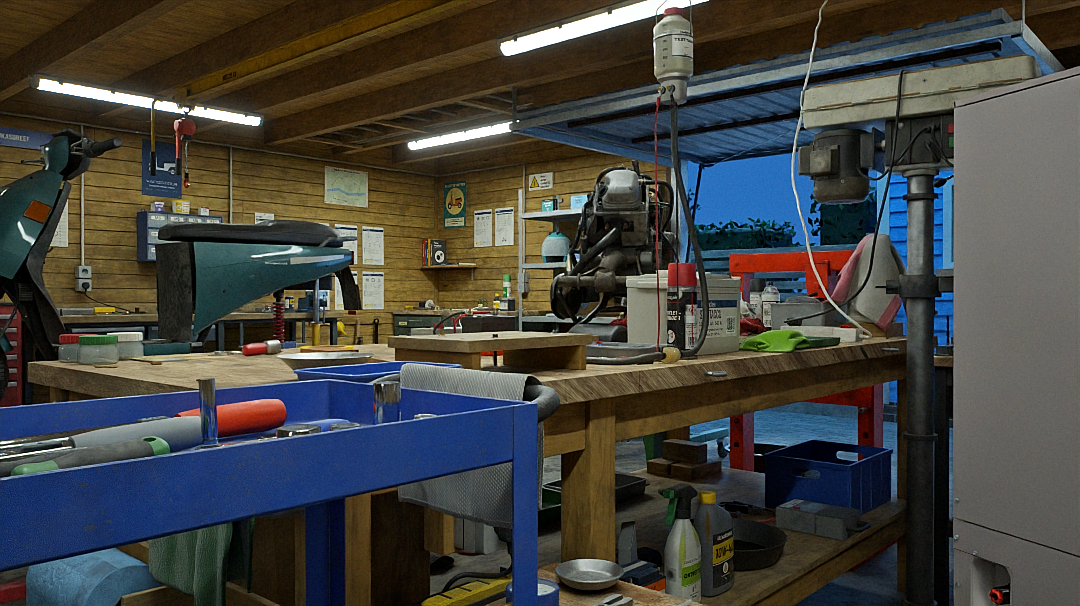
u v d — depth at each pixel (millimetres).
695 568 1746
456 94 4741
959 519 1361
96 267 5305
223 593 1002
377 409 680
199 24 3986
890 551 3140
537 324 6395
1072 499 1171
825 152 2337
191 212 5770
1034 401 1228
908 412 2298
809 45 3946
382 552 1642
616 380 1383
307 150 6464
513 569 696
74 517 441
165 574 1103
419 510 1713
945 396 2473
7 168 4929
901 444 2703
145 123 5533
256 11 3806
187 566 1080
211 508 498
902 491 2702
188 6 3740
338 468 566
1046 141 1208
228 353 1826
